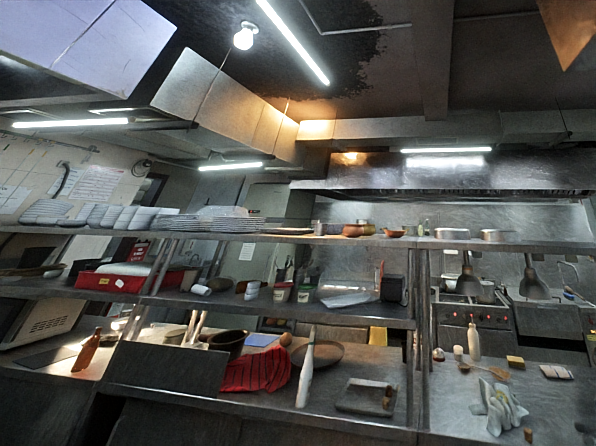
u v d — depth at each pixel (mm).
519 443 906
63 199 2087
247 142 1964
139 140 2004
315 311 1190
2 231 1698
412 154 3227
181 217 1621
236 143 1917
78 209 2171
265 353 1452
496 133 2320
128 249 3073
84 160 2176
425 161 3151
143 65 1211
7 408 1195
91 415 1152
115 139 1990
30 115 1569
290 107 2759
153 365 1190
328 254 3592
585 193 3395
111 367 1210
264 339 1634
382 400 1067
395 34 1653
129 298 1348
